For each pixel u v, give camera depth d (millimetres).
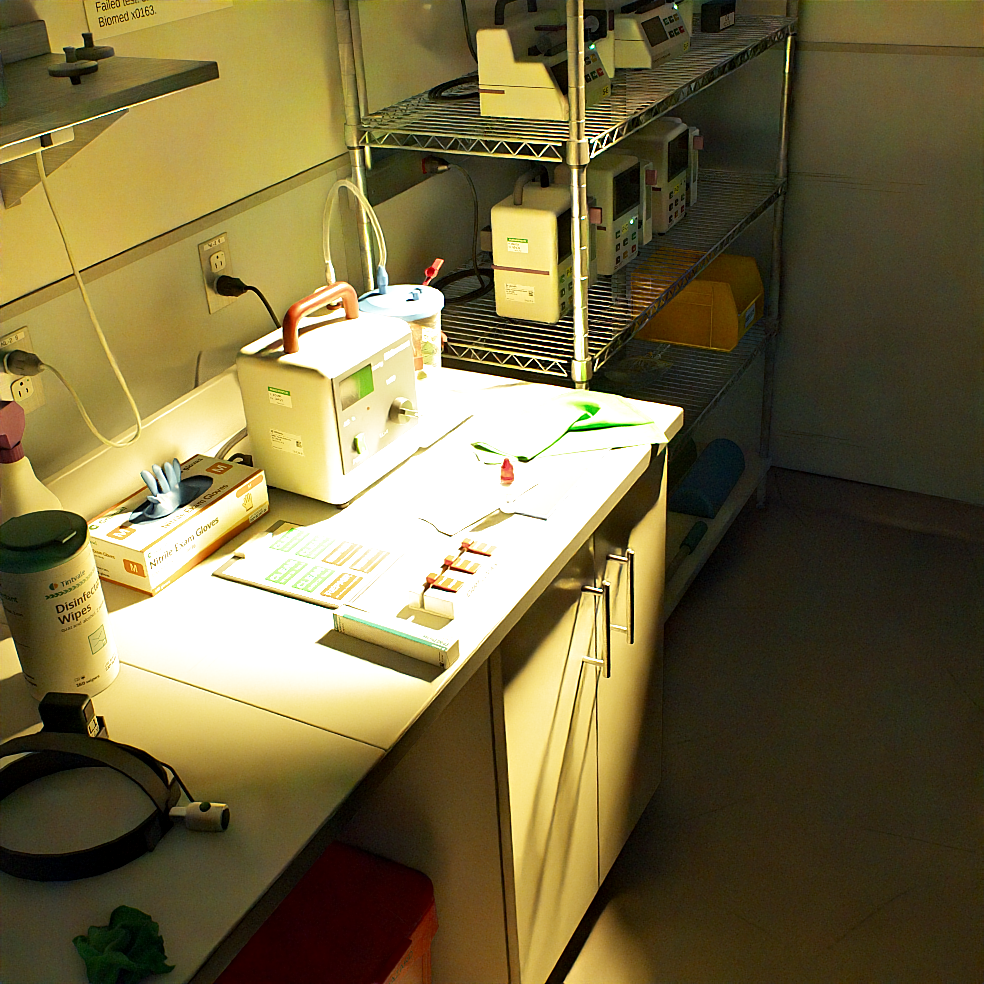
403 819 1835
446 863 1835
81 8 1624
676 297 3018
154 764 1270
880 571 3156
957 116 2819
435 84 2430
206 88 1861
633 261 3371
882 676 2789
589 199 2279
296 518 1751
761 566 3205
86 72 1363
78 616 1369
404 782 1794
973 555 3198
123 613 1565
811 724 2661
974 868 2290
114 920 1106
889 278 3062
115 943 1074
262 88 1974
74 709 1300
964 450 3173
